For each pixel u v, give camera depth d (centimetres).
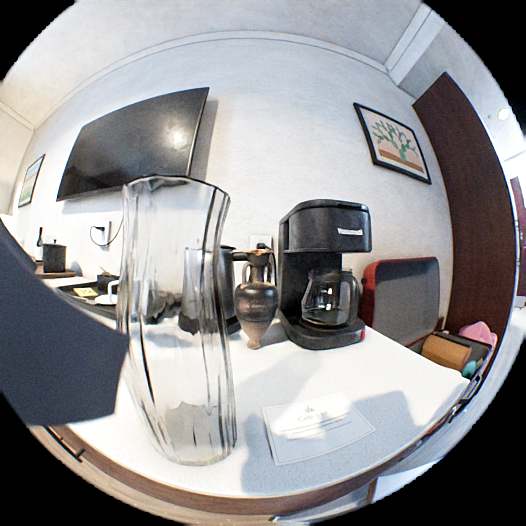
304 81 69.6
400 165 63.0
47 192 63.9
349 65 74.7
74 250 59.6
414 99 74.4
